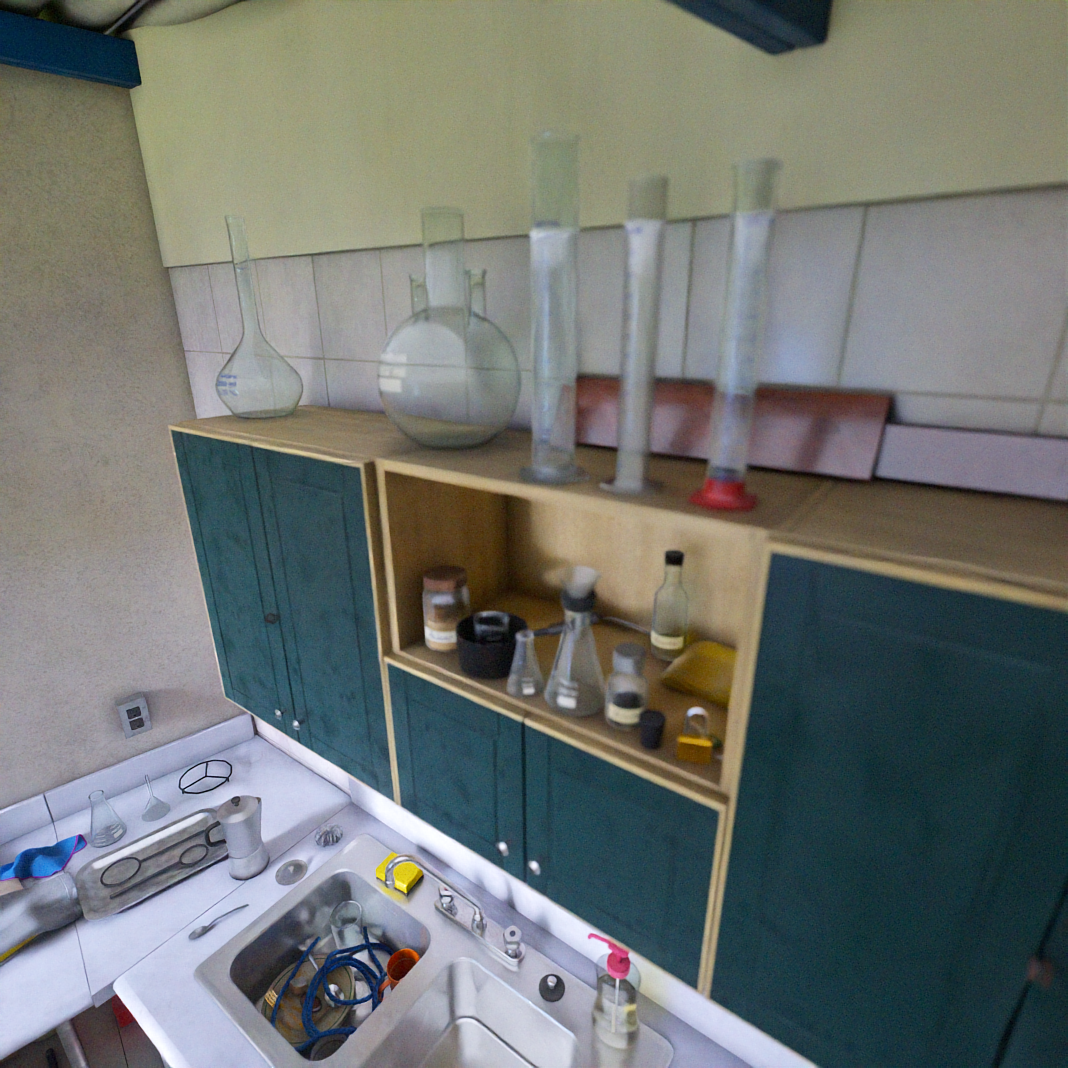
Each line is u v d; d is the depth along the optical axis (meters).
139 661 1.838
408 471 0.869
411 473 0.866
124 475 1.692
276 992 1.469
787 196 0.757
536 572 1.173
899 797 0.572
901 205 0.703
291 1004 1.453
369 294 1.234
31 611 1.630
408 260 1.150
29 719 1.689
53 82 1.405
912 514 0.639
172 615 1.867
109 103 1.477
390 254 1.171
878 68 0.673
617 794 0.782
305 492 0.995
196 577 1.885
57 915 1.482
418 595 1.016
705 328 0.869
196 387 1.728
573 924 1.392
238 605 1.247
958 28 0.628
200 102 1.353
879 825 0.590
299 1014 1.432
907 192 0.688
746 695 0.634
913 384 0.744
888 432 0.755
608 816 0.801
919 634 0.524
